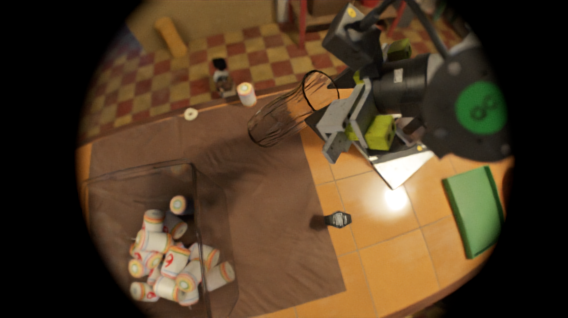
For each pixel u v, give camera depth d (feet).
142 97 5.570
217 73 4.855
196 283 1.241
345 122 0.590
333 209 1.748
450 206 1.754
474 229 1.661
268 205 1.752
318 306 1.483
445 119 0.311
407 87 0.544
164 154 1.905
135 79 5.824
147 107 5.444
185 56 6.114
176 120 2.004
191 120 2.036
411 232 1.679
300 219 1.715
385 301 1.488
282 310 1.470
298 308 1.477
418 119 1.350
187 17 5.541
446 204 1.761
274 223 1.701
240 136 1.977
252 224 1.696
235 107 2.091
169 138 1.964
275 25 6.599
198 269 1.320
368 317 1.447
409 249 1.630
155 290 1.225
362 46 0.492
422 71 0.501
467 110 0.280
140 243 1.210
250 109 2.083
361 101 0.601
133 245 1.339
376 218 1.723
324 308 1.477
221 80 4.972
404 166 1.852
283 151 1.926
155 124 2.020
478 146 0.288
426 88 0.314
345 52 0.511
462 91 0.275
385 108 0.636
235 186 1.807
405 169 1.842
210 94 5.582
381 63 0.571
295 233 1.675
